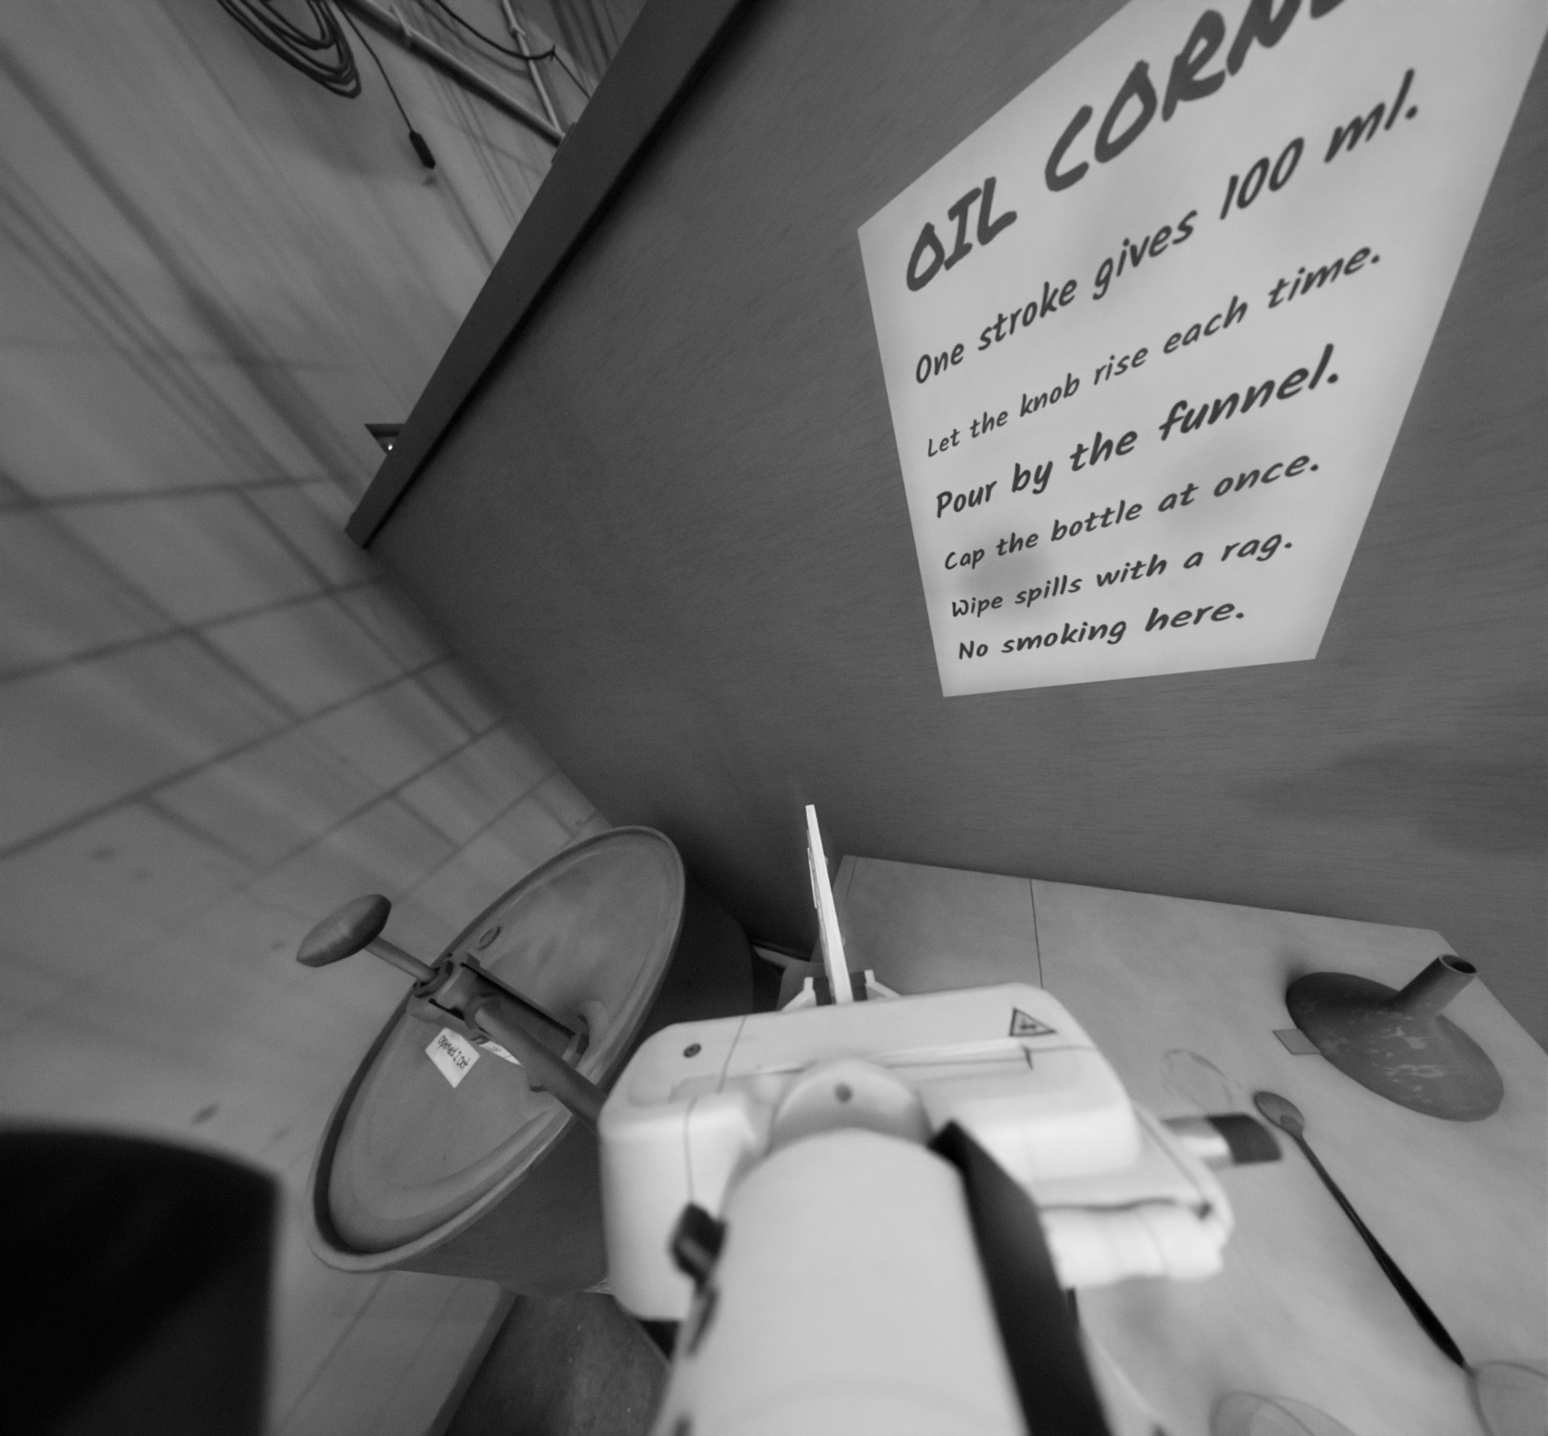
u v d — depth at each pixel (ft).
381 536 2.466
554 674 2.640
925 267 0.885
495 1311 2.959
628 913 2.112
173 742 1.999
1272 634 1.028
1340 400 0.773
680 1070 0.516
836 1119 0.404
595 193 1.010
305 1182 2.249
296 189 2.518
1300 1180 0.962
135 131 2.039
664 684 2.216
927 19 0.706
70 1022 1.733
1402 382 0.734
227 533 2.189
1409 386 0.734
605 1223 0.403
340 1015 2.410
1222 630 1.064
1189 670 1.152
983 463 1.053
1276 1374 0.800
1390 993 1.048
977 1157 0.286
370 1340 2.414
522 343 1.361
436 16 3.289
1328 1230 0.900
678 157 0.937
